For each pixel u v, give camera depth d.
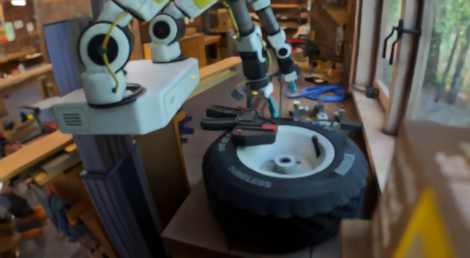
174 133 1.322
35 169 0.694
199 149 2.538
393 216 0.167
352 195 0.464
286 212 0.432
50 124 0.932
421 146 0.148
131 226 0.800
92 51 0.389
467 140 0.152
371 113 0.943
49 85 4.496
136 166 0.864
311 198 0.439
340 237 0.241
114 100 0.432
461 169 0.122
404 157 0.166
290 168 0.595
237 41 0.632
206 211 0.599
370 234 0.230
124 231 0.780
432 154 0.139
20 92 4.904
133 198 0.825
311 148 0.645
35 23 6.937
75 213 0.782
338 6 1.626
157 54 0.740
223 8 6.339
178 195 1.426
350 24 1.383
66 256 1.292
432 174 0.121
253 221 0.450
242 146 0.610
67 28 0.499
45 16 4.033
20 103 4.120
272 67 5.683
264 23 0.814
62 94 0.573
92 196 0.713
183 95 0.650
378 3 1.065
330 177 0.479
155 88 0.519
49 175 0.677
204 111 3.429
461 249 0.077
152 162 1.183
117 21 0.387
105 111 0.471
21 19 6.369
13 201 1.084
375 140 0.753
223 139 0.623
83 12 4.973
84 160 0.666
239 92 0.672
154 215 0.993
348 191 0.464
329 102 1.251
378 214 0.215
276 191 0.449
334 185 0.461
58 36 0.505
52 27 0.495
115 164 0.725
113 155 0.714
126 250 0.832
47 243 1.356
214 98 3.887
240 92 0.675
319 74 1.745
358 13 1.134
